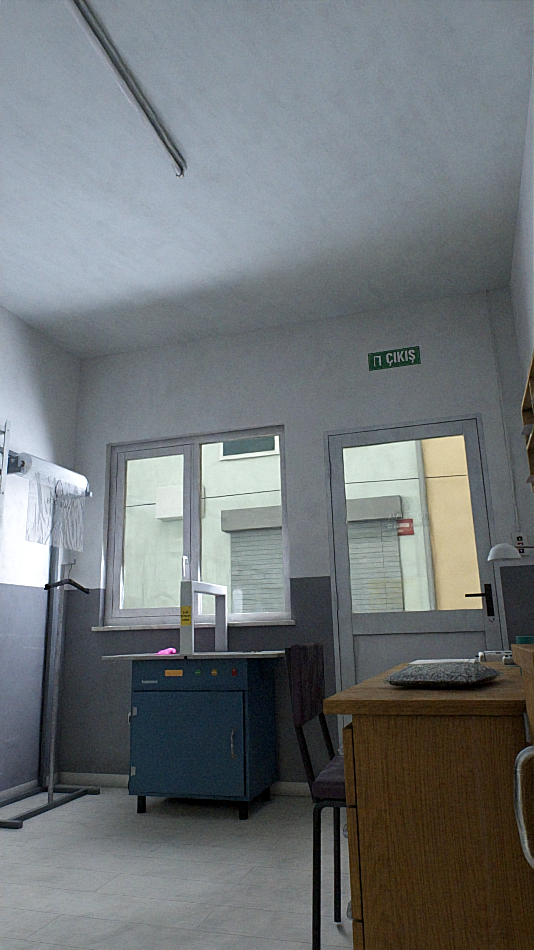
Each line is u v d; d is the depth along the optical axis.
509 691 1.198
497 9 2.120
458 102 2.495
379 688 1.346
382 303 4.011
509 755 1.044
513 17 2.149
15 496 3.857
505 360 3.750
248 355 4.281
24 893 2.236
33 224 3.159
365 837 1.079
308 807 3.271
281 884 2.262
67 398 4.492
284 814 3.154
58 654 3.562
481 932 0.997
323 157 2.767
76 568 4.288
